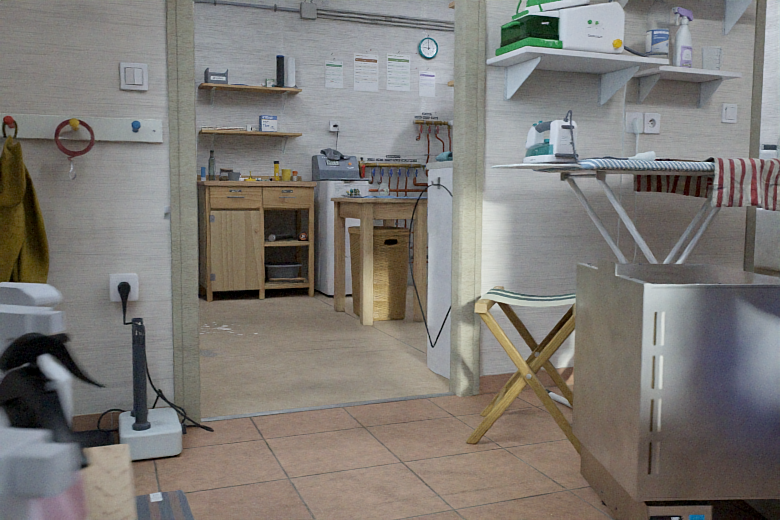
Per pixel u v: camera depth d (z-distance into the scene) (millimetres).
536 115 2748
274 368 3139
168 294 2304
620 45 2534
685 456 1472
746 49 3104
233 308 4768
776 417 1475
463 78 2622
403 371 3100
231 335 3862
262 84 5311
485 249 2714
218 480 1911
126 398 2283
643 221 2976
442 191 2985
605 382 1650
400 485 1886
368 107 5810
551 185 2798
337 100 5711
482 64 2631
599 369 1690
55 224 2167
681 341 1451
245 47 5416
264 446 2171
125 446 831
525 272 2787
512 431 2322
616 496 1648
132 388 2287
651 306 1441
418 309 4289
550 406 2097
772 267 4171
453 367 2752
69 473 255
